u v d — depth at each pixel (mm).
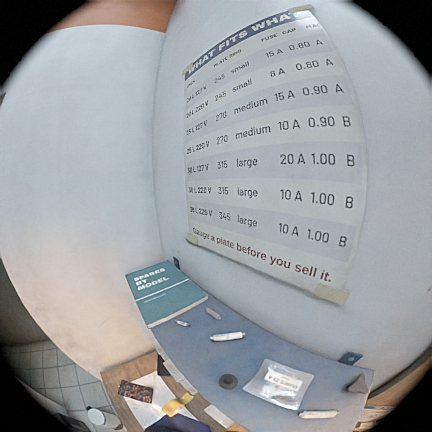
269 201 171
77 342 259
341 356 108
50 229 233
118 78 255
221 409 78
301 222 146
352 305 109
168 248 468
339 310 122
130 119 347
